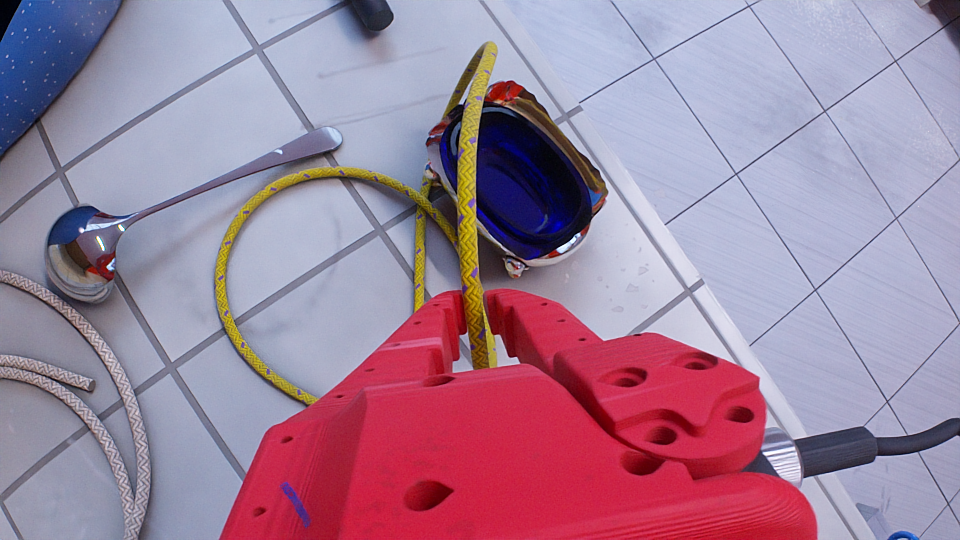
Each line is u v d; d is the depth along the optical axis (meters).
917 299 1.342
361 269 0.241
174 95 0.232
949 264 1.381
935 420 1.310
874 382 1.282
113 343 0.214
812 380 1.245
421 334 0.108
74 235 0.190
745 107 1.301
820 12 1.396
